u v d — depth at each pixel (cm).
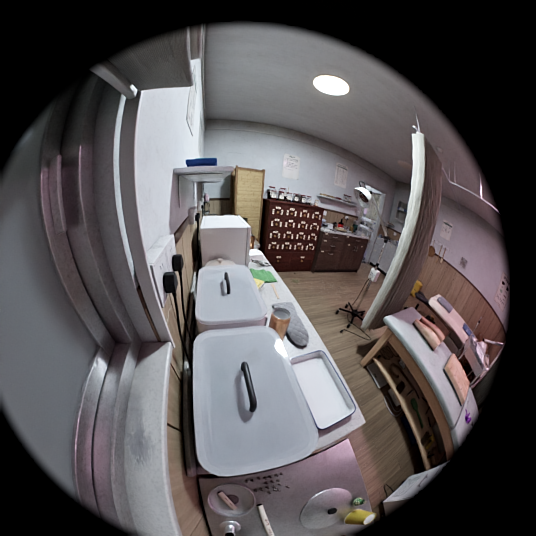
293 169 224.5
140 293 23.4
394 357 111.7
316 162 218.3
